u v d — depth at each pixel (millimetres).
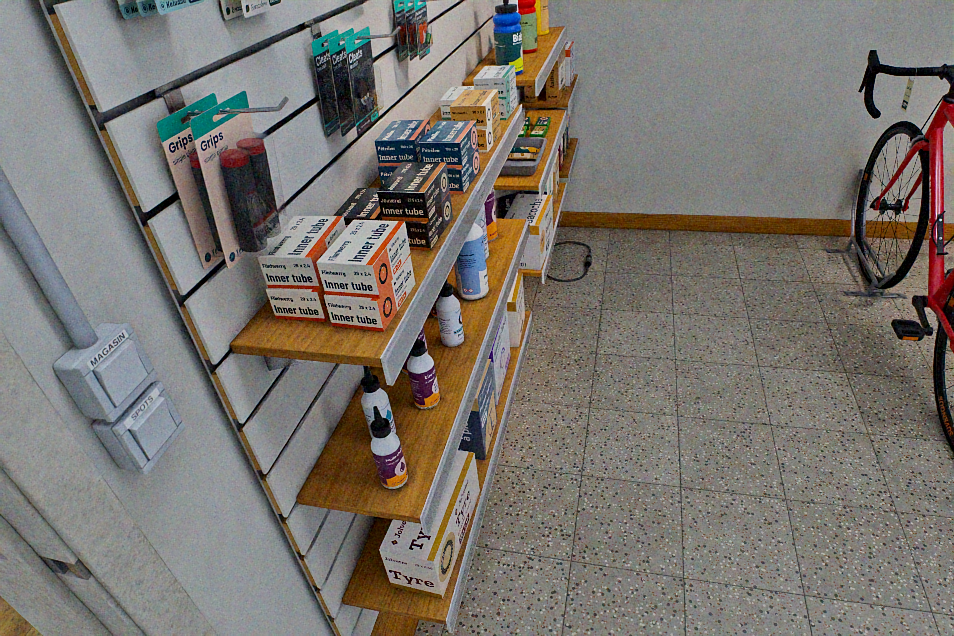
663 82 2658
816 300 2475
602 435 1986
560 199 2316
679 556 1608
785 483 1764
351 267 666
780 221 2895
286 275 707
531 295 2693
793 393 2059
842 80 2481
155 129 581
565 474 1870
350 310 701
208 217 644
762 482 1775
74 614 608
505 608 1536
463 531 1140
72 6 482
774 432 1926
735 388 2105
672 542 1644
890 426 1898
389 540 1020
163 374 657
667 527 1684
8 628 1592
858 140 2605
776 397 2051
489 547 1685
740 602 1489
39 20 487
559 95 2360
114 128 534
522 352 1615
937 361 1916
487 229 1456
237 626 816
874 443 1850
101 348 533
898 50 2366
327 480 911
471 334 1177
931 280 1973
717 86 2614
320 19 897
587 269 2828
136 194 569
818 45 2426
